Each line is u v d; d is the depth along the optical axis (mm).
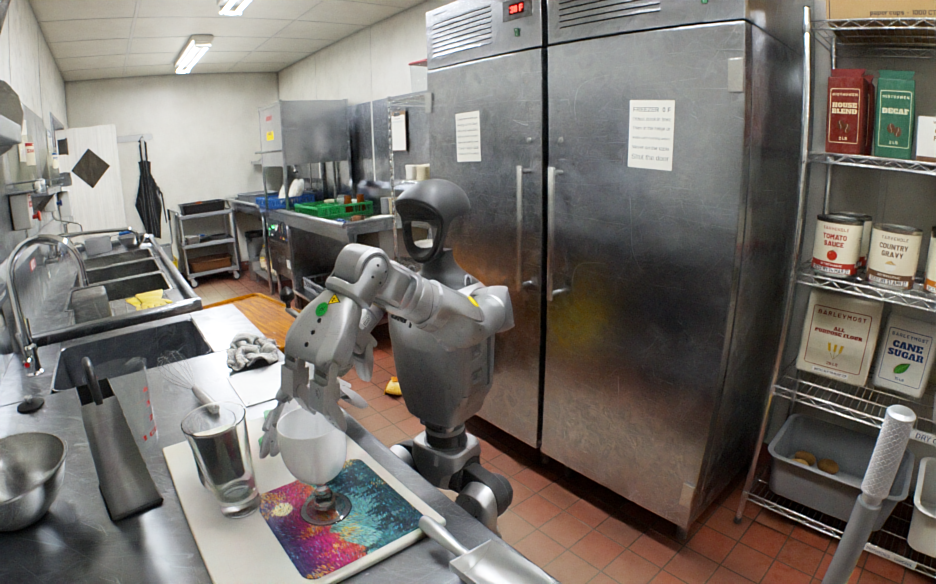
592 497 1942
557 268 1762
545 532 1760
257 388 1010
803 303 1788
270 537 582
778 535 1599
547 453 1992
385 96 3854
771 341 1671
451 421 973
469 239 2114
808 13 1187
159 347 1411
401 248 4094
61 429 806
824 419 1777
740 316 1368
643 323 1522
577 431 1836
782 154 1394
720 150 1214
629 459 1660
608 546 1664
